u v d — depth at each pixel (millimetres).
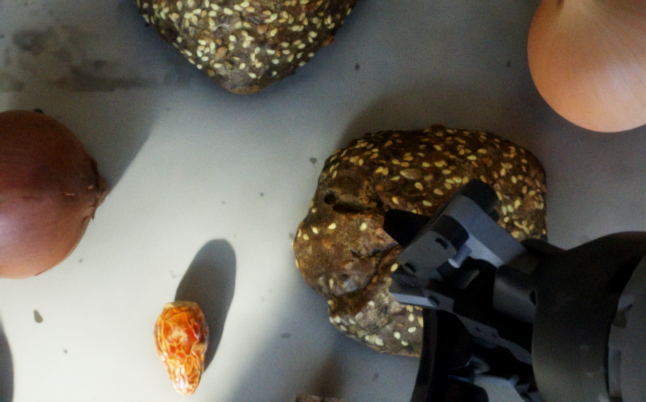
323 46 836
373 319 795
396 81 843
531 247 593
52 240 768
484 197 596
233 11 813
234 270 822
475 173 793
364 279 794
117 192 831
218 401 808
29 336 816
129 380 811
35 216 758
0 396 809
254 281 820
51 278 822
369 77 844
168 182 832
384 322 794
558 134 836
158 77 845
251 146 836
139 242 825
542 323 568
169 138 837
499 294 602
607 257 559
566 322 556
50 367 812
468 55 846
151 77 845
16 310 819
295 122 839
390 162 797
